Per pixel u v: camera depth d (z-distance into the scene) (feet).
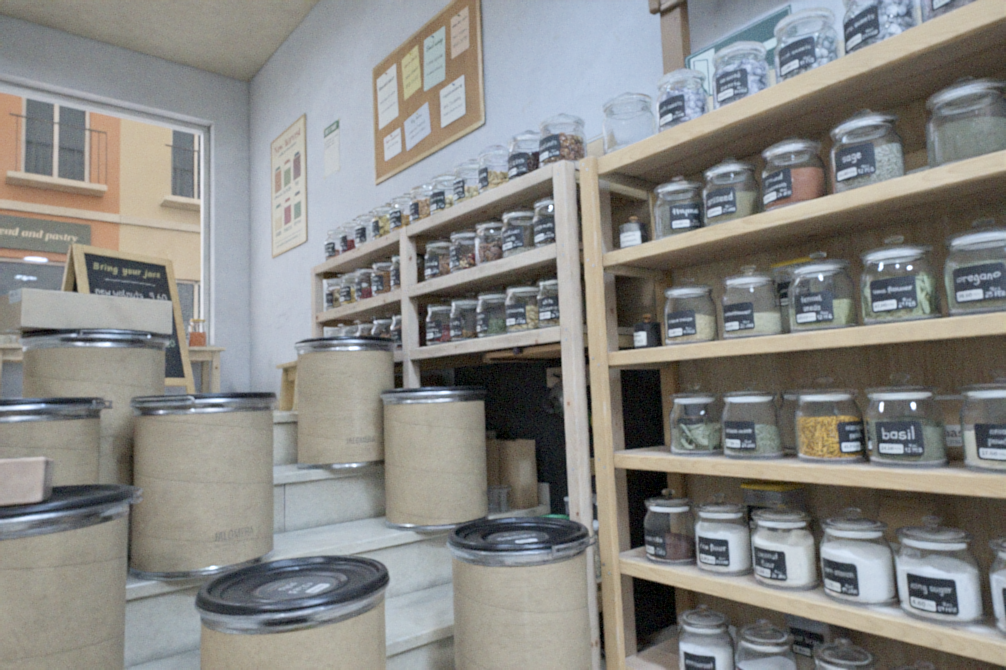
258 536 5.376
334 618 3.673
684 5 6.080
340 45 12.375
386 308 9.167
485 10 8.895
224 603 3.610
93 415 4.884
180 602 5.143
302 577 4.315
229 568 5.134
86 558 3.691
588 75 7.368
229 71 15.812
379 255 9.173
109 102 14.590
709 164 5.862
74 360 5.491
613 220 6.973
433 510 6.408
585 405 5.728
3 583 3.418
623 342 6.177
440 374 9.462
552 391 7.349
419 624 5.500
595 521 6.176
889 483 3.876
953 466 3.945
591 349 5.620
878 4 4.118
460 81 9.231
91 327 5.675
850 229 4.895
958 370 4.475
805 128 5.142
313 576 4.328
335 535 6.377
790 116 4.900
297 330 13.567
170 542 5.021
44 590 3.510
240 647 3.563
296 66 14.022
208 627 3.688
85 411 4.783
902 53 3.900
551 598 4.730
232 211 15.788
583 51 7.440
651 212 6.376
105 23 13.736
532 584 4.702
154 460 5.110
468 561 4.859
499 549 4.710
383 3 11.120
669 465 5.063
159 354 6.042
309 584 4.141
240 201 15.934
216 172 15.647
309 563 4.570
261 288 15.284
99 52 14.358
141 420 5.209
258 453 5.440
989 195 4.152
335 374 6.964
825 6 5.351
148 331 5.878
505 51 8.533
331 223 12.459
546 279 7.380
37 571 3.498
